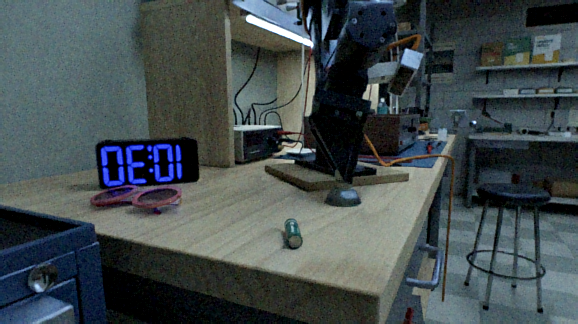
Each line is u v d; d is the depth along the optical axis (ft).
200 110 2.633
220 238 1.177
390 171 2.118
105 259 1.245
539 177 12.994
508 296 6.512
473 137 11.714
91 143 2.624
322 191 1.838
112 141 1.897
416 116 3.989
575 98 12.171
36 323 0.785
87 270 1.003
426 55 13.994
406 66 1.539
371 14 1.413
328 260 1.000
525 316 5.884
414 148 3.720
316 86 2.120
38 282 0.875
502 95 12.481
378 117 3.095
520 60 12.358
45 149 2.340
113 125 2.777
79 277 0.985
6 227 1.097
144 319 1.584
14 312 0.824
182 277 1.089
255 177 2.230
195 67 2.590
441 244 9.022
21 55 2.175
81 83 2.523
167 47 2.675
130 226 1.305
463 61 13.473
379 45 1.396
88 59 2.556
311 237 1.180
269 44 4.130
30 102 2.239
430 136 5.243
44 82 2.304
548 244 8.971
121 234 1.221
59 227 1.064
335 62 1.662
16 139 2.184
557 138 10.723
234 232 1.233
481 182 12.615
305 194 1.776
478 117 13.551
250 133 2.762
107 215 1.444
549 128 12.315
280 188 1.915
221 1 2.406
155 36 2.710
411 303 5.059
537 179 12.647
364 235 1.195
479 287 6.846
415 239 1.408
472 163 11.998
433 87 14.075
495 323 5.700
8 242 0.972
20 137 2.203
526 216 11.293
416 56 1.540
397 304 1.324
